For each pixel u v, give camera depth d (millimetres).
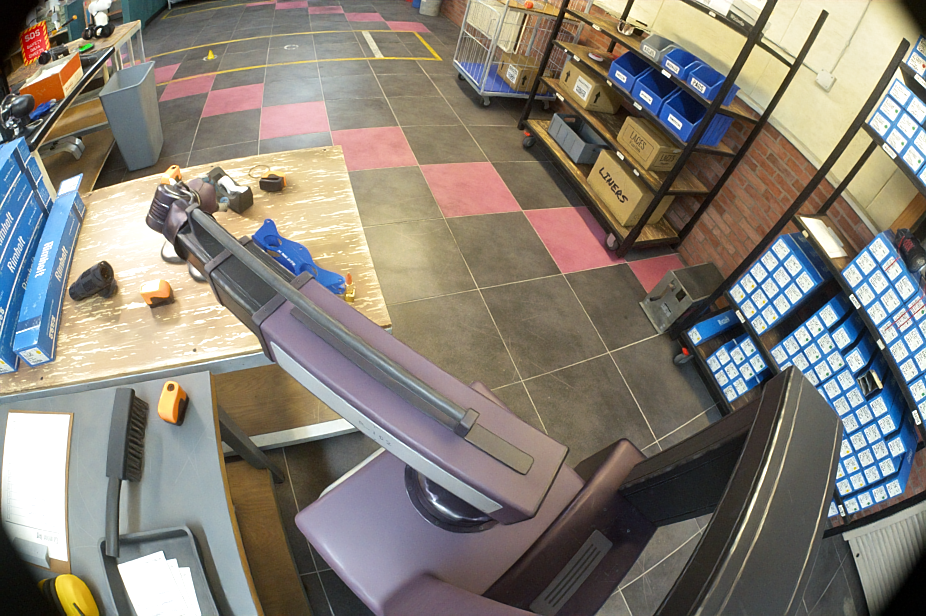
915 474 956
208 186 642
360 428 432
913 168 672
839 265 1076
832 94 1331
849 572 1208
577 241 2315
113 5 3786
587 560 447
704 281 1928
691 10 1976
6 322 433
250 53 3173
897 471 784
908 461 806
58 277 573
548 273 2095
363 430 430
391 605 331
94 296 623
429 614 211
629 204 2125
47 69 1017
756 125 1628
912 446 861
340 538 416
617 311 2045
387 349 426
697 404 1787
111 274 626
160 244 752
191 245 460
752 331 1446
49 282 530
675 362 1878
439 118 2863
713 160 2104
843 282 1017
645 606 1129
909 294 764
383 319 784
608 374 1787
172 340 633
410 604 279
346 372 398
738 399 1633
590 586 424
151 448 496
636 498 497
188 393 577
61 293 580
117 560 353
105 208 766
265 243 780
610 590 423
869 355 985
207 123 2314
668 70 1575
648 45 1624
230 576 420
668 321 1959
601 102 2245
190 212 438
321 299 444
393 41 3864
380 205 2128
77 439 442
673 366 1904
